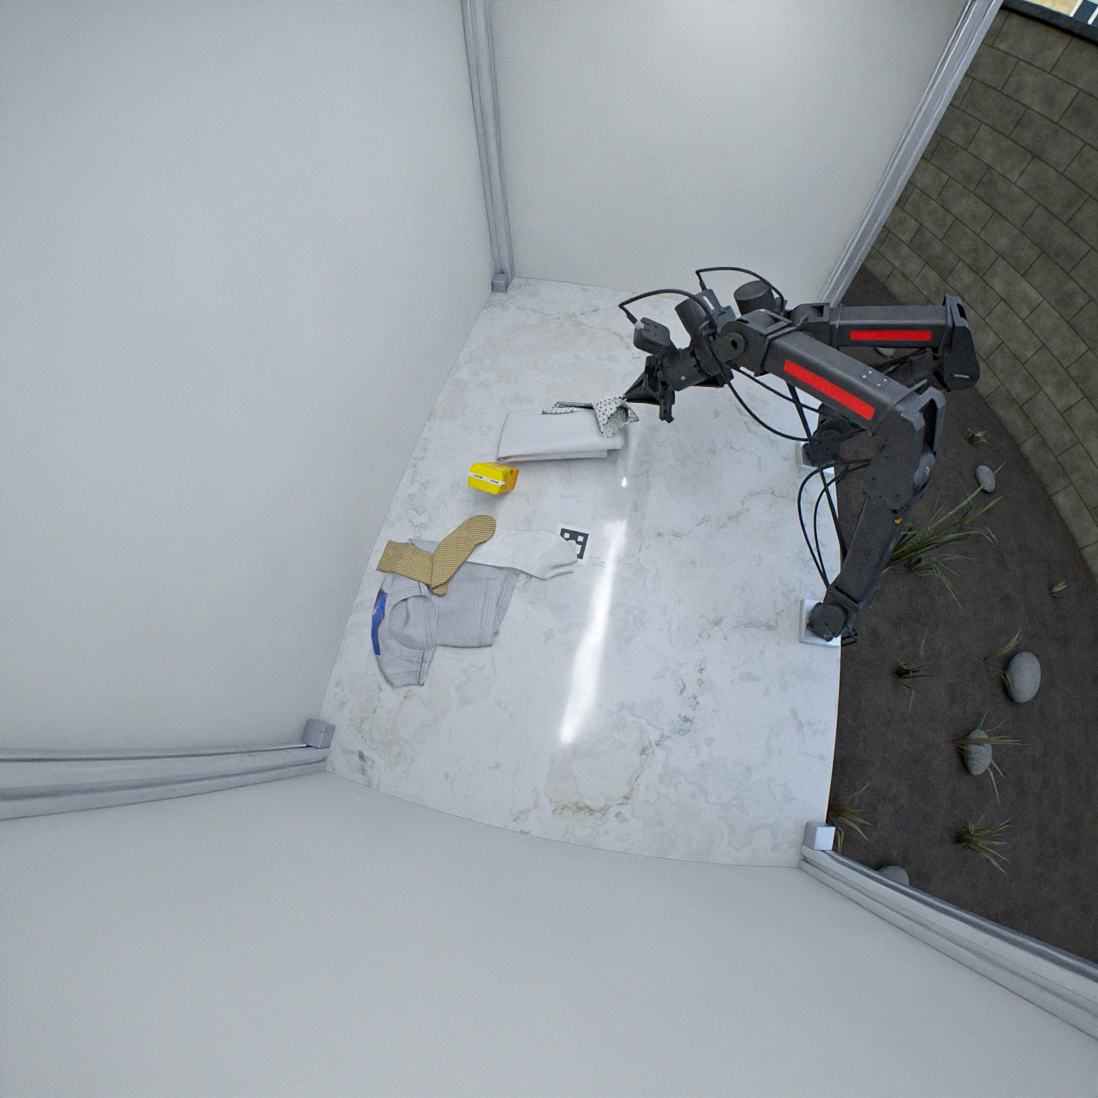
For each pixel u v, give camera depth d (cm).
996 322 181.0
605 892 40.3
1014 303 165.0
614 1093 12.5
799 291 89.7
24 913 9.4
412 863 37.2
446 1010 17.1
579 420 77.6
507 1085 12.3
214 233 27.4
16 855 12.0
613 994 21.6
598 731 63.3
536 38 50.3
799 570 73.9
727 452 83.6
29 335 15.5
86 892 13.2
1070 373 148.1
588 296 102.3
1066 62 77.5
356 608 70.2
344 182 40.8
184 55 16.4
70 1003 7.2
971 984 18.4
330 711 63.2
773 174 66.0
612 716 64.3
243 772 41.0
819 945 28.9
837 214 69.1
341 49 29.7
